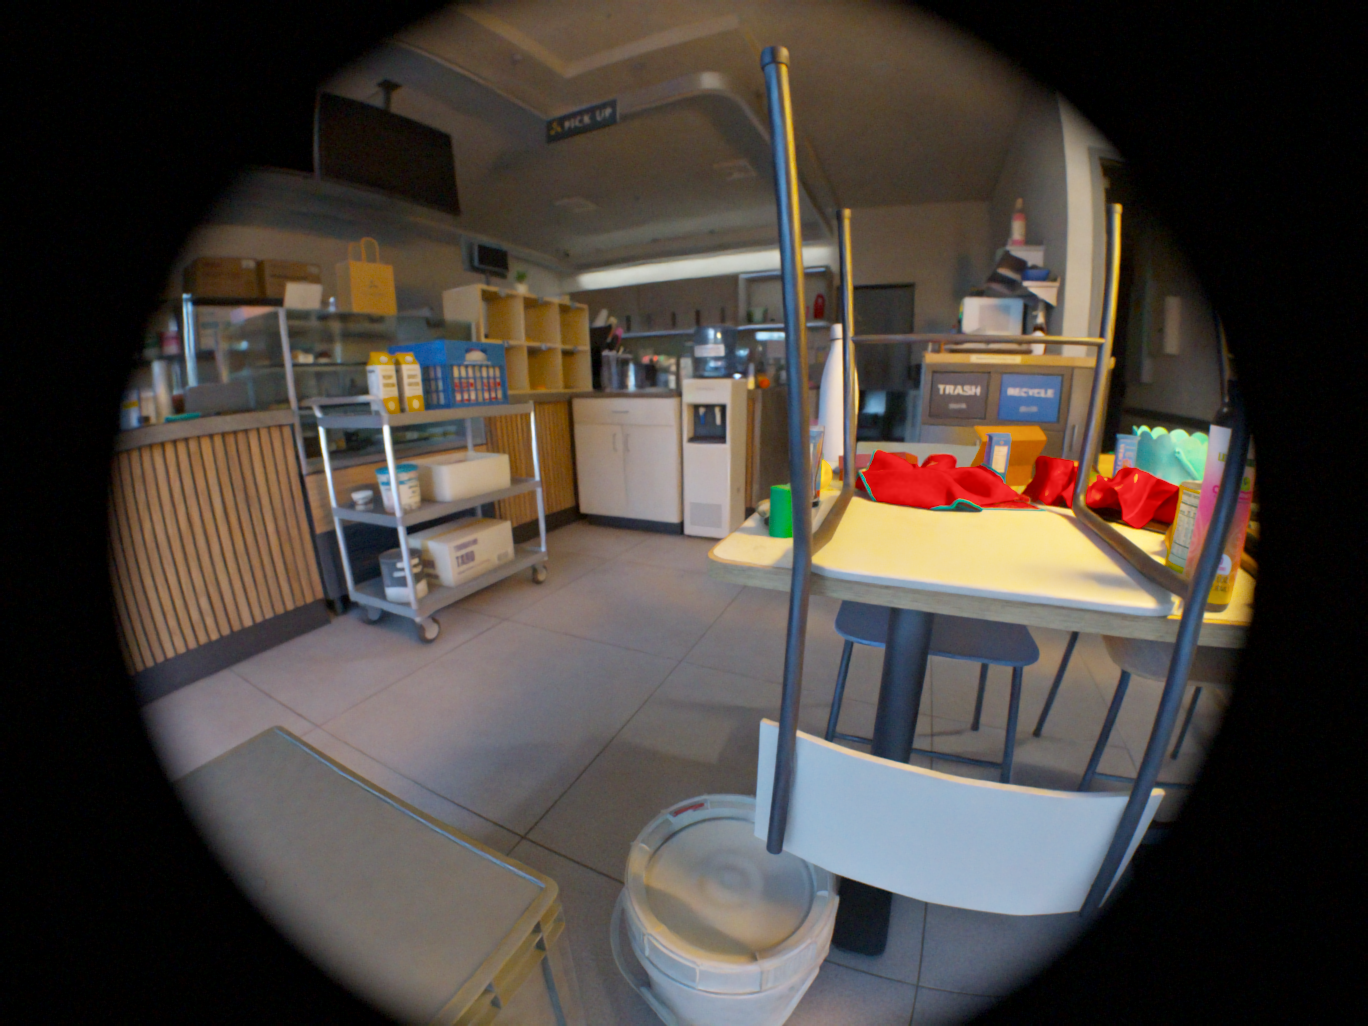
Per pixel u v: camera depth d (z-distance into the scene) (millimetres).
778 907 646
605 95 2922
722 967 540
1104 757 1166
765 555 561
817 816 519
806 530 463
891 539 572
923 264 5248
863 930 797
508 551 2307
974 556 509
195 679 1528
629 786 1182
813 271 5529
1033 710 1391
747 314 5857
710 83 2456
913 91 2894
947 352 2475
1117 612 391
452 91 2696
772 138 366
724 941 600
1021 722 1344
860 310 5697
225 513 1612
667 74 2705
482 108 2954
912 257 5275
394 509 1808
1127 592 405
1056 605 412
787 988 560
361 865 507
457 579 2028
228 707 1410
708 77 2447
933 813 451
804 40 2442
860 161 4098
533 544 3064
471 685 1599
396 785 1160
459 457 2295
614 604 2198
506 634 1941
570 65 2658
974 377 2060
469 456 2315
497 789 1165
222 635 1625
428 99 2745
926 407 2172
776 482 3719
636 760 1269
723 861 725
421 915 456
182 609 1480
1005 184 3845
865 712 1438
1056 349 2337
